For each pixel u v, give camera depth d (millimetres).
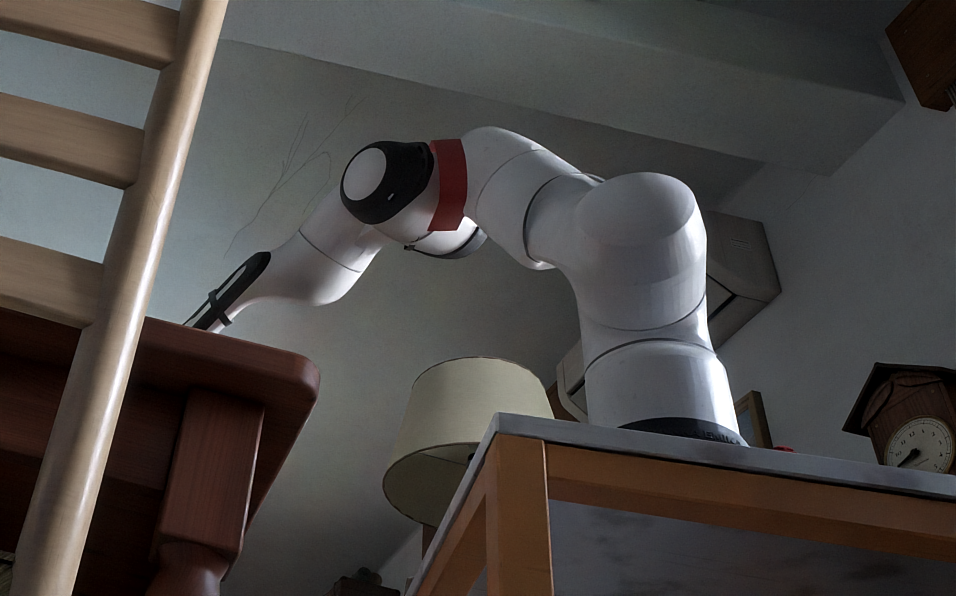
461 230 1100
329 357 3887
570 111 2371
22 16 583
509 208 936
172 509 683
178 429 753
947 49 1988
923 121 2082
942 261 1933
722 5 2319
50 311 483
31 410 748
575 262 822
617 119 2358
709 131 2325
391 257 3318
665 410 709
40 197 3497
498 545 472
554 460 500
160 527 674
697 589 604
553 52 2250
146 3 609
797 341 2319
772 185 2581
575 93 2326
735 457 491
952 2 2007
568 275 851
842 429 1934
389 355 3781
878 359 2040
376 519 4955
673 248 753
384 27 2302
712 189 2767
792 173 2505
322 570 5652
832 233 2289
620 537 574
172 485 695
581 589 643
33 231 3670
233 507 689
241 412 741
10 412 745
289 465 4703
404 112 2801
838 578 554
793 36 2271
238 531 678
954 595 539
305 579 5823
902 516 464
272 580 5960
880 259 2108
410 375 3857
